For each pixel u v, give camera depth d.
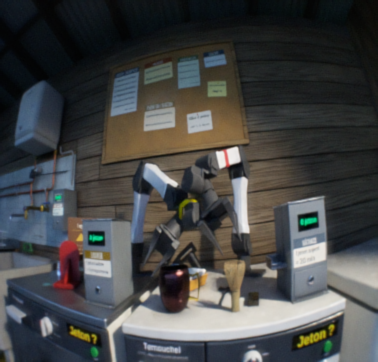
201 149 1.056
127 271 0.586
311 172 0.930
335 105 0.950
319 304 0.335
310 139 0.957
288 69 1.047
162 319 0.424
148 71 1.207
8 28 0.991
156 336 0.374
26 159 1.369
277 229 0.533
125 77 1.238
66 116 1.319
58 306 0.429
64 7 1.119
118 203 1.112
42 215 1.214
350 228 0.824
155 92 1.169
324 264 0.394
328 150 0.923
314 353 0.296
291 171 0.956
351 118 0.913
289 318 0.330
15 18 0.995
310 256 0.407
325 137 0.938
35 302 0.452
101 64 1.331
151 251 0.562
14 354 0.538
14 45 1.109
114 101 1.221
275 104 1.036
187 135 1.082
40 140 1.074
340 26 1.057
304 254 0.412
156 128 1.125
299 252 0.415
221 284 0.663
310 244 0.412
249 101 1.061
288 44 1.074
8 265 1.015
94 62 1.406
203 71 1.132
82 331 0.404
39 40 1.302
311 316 0.317
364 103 0.901
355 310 0.362
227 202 0.523
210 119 1.072
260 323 0.346
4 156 1.489
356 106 0.914
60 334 0.415
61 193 1.041
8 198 1.354
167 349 0.365
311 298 0.376
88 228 0.532
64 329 0.415
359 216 0.818
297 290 0.399
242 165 0.790
